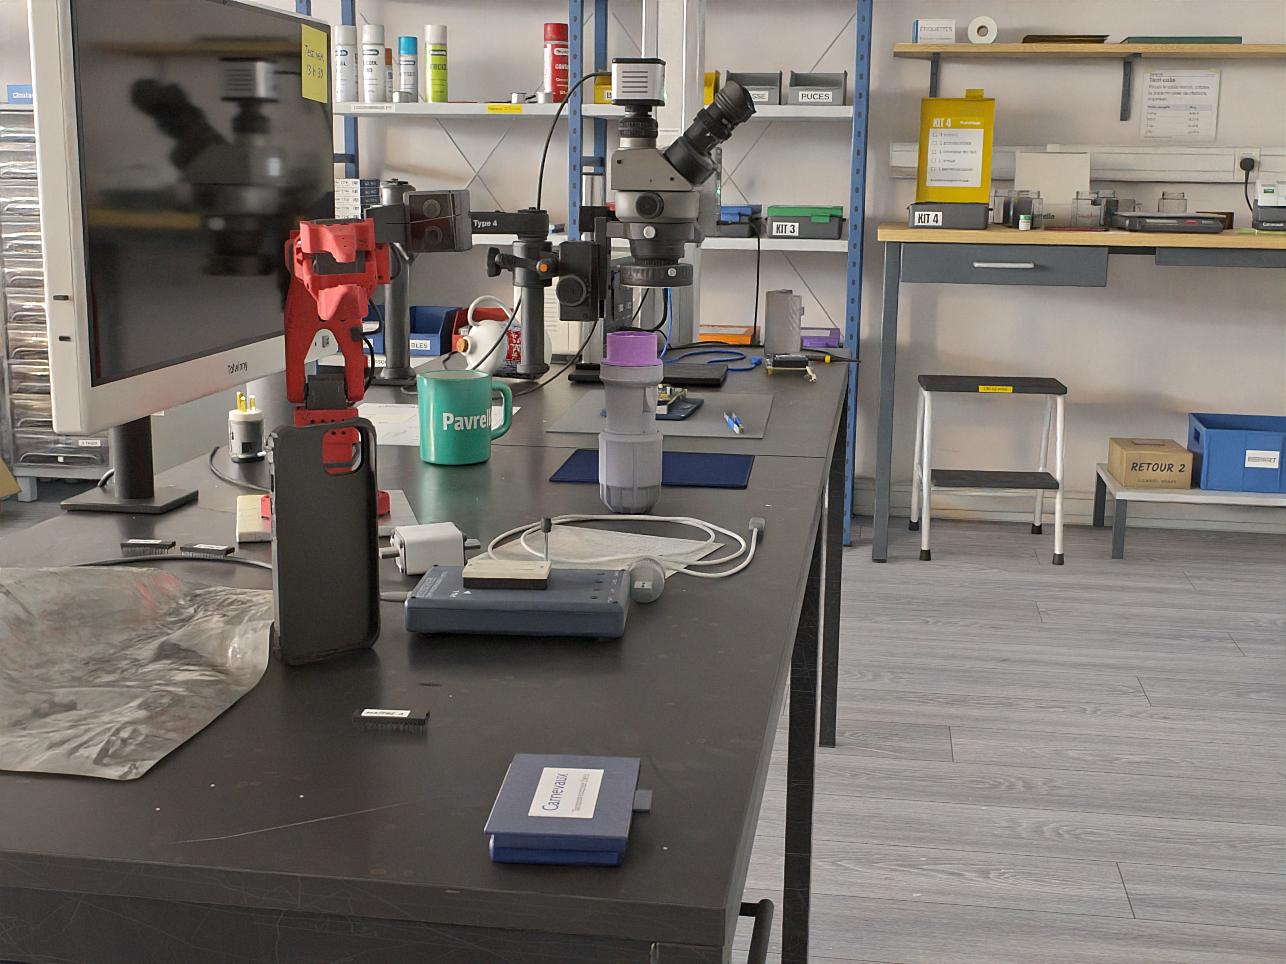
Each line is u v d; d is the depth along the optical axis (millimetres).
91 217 1156
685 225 1992
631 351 1424
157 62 1250
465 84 4883
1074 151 4473
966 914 2286
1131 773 2830
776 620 1121
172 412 4620
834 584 2876
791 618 1139
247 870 716
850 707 3157
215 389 1388
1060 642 3610
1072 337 4754
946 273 4125
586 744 876
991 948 2187
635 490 1442
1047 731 3036
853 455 4833
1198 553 4471
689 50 2779
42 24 1118
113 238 1191
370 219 1060
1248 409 4717
